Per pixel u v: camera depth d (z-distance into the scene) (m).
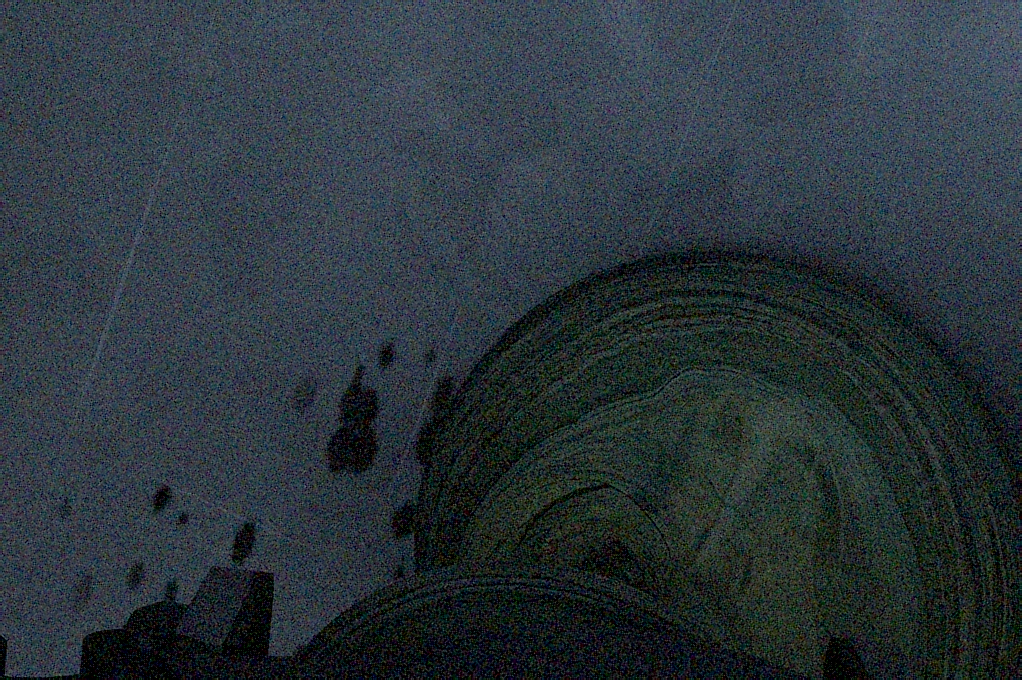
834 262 0.380
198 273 0.414
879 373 0.334
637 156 0.388
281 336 0.411
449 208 0.399
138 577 0.424
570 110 0.391
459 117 0.397
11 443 0.429
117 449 0.423
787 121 0.380
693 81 0.384
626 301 0.346
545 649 0.140
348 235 0.405
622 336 0.340
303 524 0.413
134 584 0.424
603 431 0.332
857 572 0.321
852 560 0.321
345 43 0.401
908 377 0.336
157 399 0.419
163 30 0.411
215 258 0.413
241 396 0.414
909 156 0.375
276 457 0.414
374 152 0.402
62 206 0.421
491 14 0.393
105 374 0.422
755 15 0.380
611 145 0.389
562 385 0.340
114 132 0.416
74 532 0.427
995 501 0.335
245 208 0.410
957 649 0.329
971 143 0.372
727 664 0.140
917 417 0.332
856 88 0.376
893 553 0.324
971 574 0.329
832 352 0.334
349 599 0.412
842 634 0.320
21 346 0.426
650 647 0.141
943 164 0.374
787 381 0.330
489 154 0.396
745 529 0.319
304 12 0.403
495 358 0.357
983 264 0.373
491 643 0.142
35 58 0.419
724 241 0.385
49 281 0.423
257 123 0.408
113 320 0.420
